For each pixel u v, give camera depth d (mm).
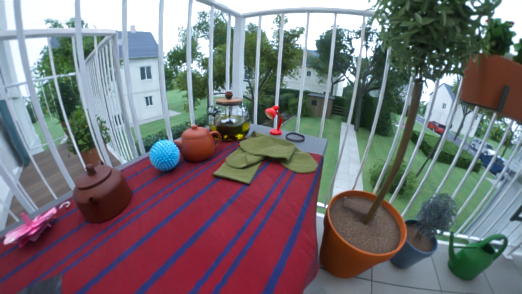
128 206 206
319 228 807
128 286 104
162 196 244
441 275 445
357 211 578
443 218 393
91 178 161
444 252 551
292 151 405
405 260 502
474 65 253
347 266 462
